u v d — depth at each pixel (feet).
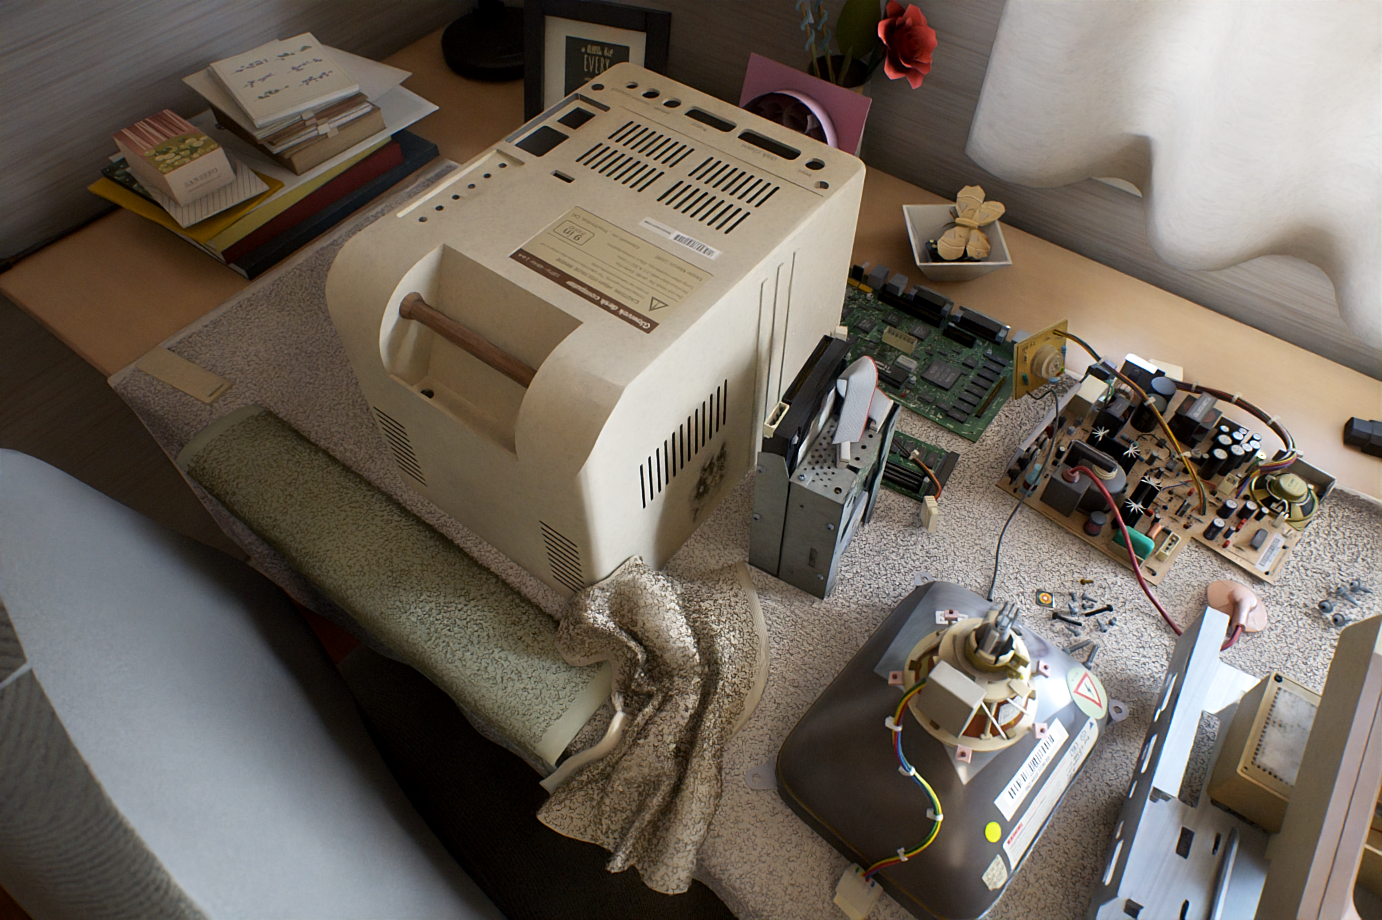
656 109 2.400
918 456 2.661
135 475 4.129
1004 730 1.778
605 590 2.183
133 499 4.183
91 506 2.189
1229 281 3.049
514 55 3.902
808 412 2.057
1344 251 2.620
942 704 1.705
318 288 3.120
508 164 2.272
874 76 3.373
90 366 3.709
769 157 2.273
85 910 1.294
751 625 2.341
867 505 2.542
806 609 2.381
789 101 3.206
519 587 2.420
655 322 1.919
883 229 3.347
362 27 3.963
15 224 3.231
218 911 1.339
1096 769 2.136
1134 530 2.424
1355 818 1.695
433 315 2.031
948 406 2.783
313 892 1.701
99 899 1.293
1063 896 1.963
